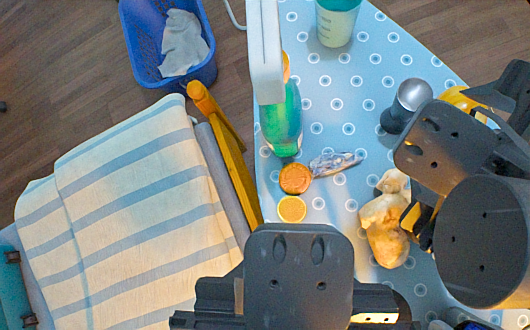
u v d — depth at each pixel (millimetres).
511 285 103
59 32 1603
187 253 798
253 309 128
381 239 360
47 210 926
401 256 356
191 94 760
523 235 100
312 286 124
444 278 145
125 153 846
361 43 414
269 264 125
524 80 177
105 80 1511
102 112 1500
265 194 426
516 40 1147
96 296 842
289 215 402
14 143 1607
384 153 400
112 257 839
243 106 1361
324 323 125
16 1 1717
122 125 905
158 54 1443
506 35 1157
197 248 790
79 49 1562
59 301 902
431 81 393
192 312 213
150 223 823
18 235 1032
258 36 209
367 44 412
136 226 831
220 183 903
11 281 951
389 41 407
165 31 1370
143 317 810
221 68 1393
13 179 1591
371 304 188
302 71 427
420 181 174
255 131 440
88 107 1520
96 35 1546
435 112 158
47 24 1629
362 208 381
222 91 1385
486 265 118
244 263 127
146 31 1397
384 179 369
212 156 909
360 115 408
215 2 1424
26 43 1652
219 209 859
